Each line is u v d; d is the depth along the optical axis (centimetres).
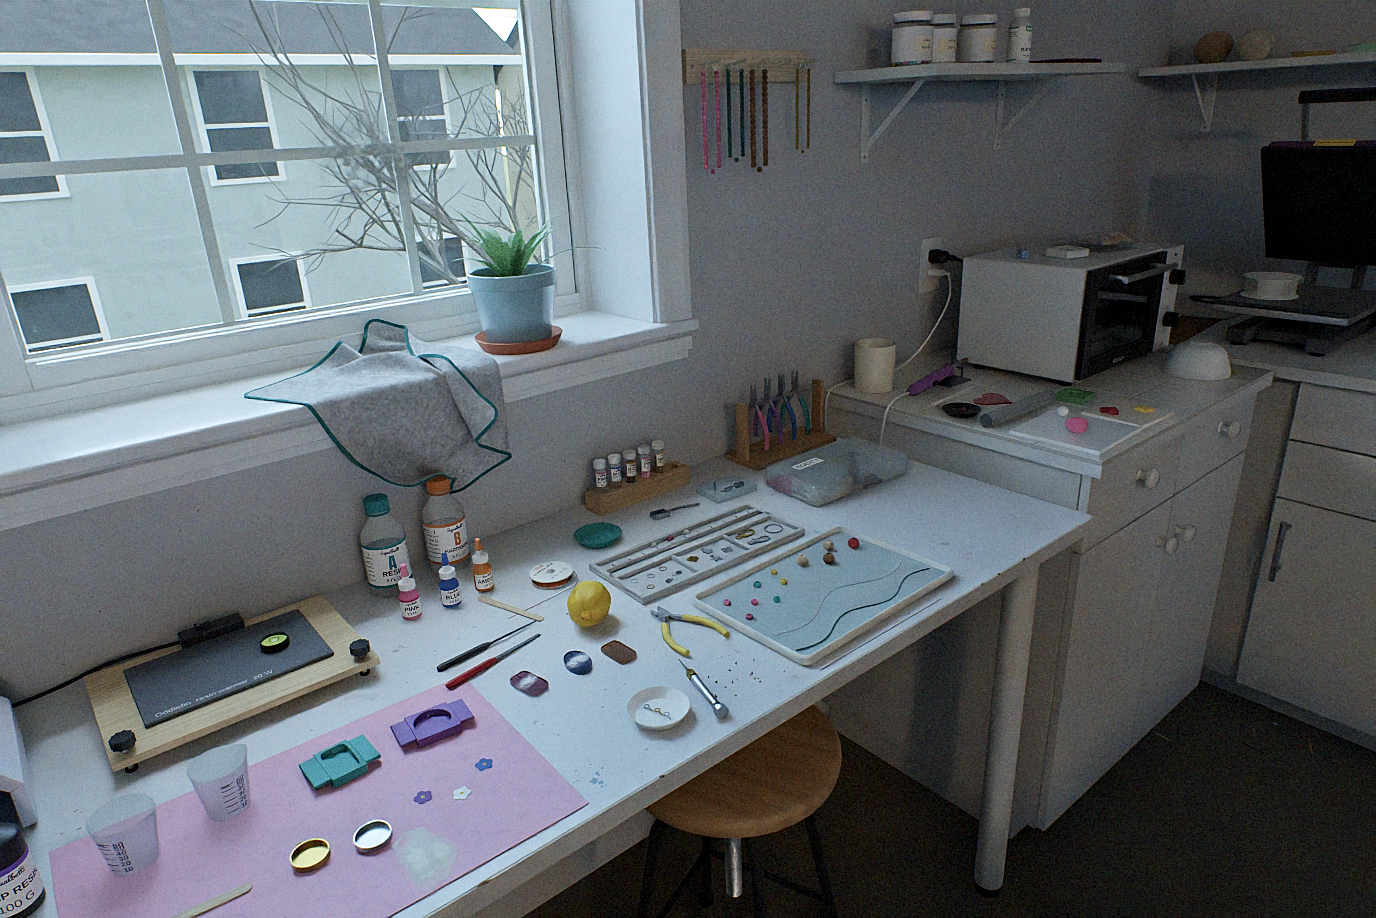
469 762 86.9
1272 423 183.1
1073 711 156.8
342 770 86.3
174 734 89.8
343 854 76.6
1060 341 165.6
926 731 179.1
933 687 174.4
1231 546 195.9
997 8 181.5
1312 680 188.7
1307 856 164.0
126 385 115.3
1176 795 179.7
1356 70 202.8
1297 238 195.1
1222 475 175.1
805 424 176.4
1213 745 193.0
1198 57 216.2
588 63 140.3
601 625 109.8
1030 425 148.1
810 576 117.9
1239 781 182.6
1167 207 241.7
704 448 160.2
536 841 77.2
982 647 162.2
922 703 177.9
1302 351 184.8
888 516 135.4
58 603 100.9
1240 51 207.6
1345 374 168.7
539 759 86.9
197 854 77.3
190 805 83.1
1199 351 169.2
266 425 107.8
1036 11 190.2
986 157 192.2
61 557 99.9
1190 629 187.1
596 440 144.1
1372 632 177.5
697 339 152.4
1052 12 194.0
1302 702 191.4
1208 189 232.8
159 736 89.6
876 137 163.5
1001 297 172.6
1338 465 174.4
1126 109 225.0
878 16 160.3
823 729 126.7
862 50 159.9
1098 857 166.0
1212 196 232.5
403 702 96.6
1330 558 179.8
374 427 116.4
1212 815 174.3
